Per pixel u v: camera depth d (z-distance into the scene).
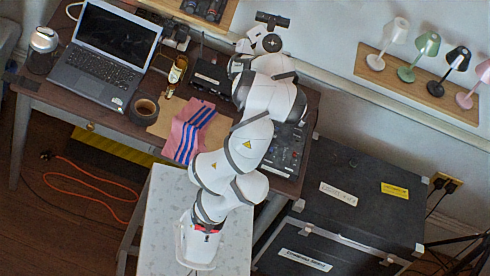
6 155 3.348
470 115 2.914
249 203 2.297
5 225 3.147
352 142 3.405
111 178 3.469
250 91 2.069
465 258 3.276
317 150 3.160
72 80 2.740
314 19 2.915
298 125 2.928
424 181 3.260
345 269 3.237
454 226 3.688
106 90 2.765
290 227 3.081
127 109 2.765
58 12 2.932
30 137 3.448
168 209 2.571
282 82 2.109
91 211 3.333
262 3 2.910
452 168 3.391
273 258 3.289
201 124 2.819
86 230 3.270
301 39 3.008
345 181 3.112
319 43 3.003
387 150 3.395
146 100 2.761
